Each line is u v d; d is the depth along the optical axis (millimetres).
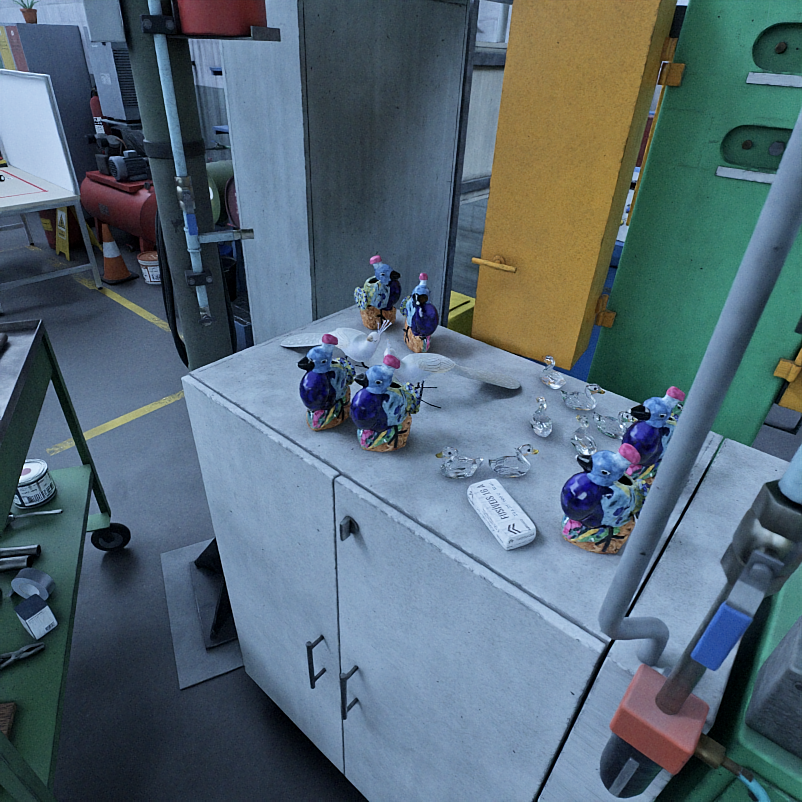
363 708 1138
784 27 856
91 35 985
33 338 1519
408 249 2133
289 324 1975
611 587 478
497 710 792
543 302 1122
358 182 1784
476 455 888
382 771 1222
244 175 1796
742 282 314
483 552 717
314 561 997
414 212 2072
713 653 386
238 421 968
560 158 977
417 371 943
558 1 868
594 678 701
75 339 3603
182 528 2249
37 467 1758
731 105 915
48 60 4868
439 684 876
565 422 978
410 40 1713
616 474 660
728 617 366
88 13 967
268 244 1863
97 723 1588
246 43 1544
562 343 1140
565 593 666
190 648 1798
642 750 504
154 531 2228
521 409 1008
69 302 4099
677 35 929
